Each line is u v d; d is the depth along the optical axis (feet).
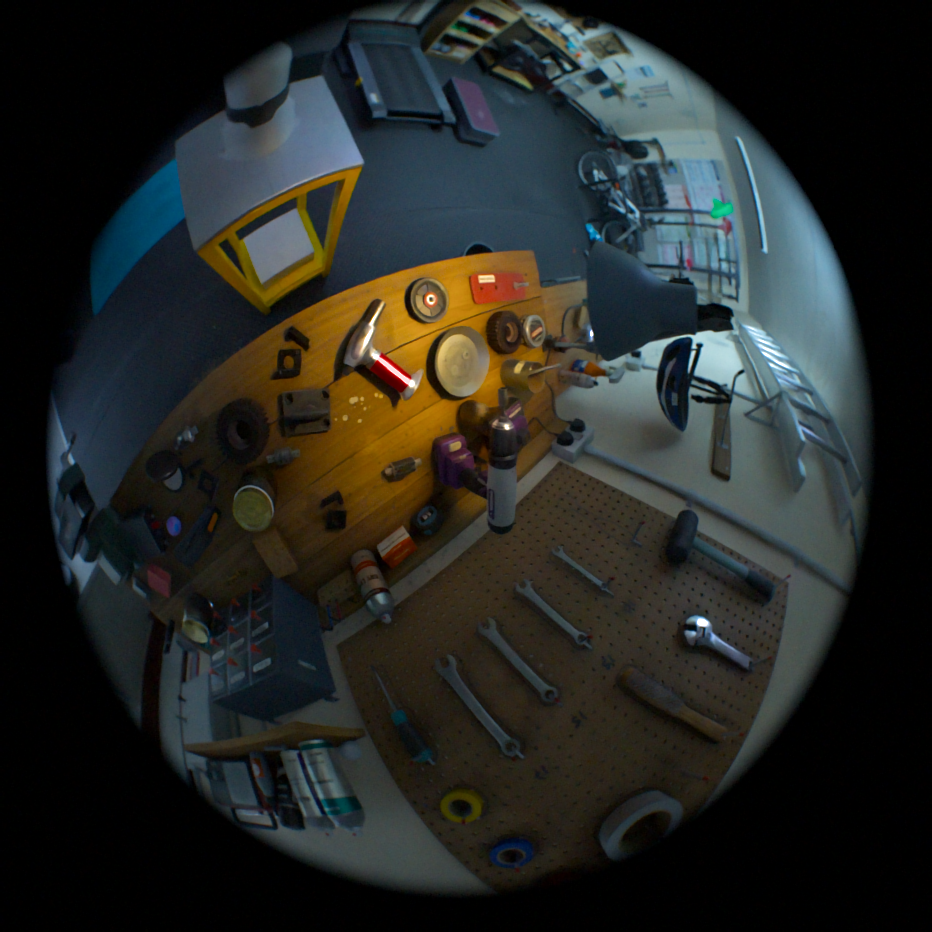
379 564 1.808
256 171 0.451
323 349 1.150
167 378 1.661
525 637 1.094
